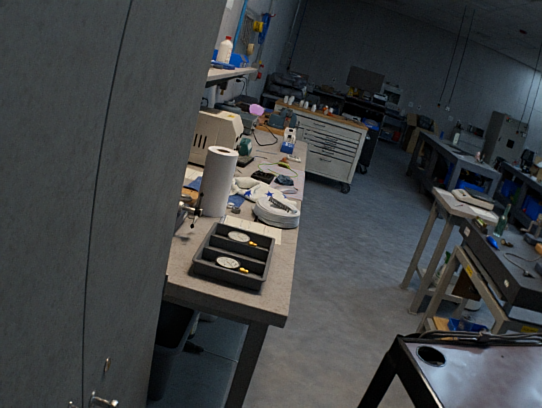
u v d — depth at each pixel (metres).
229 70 2.171
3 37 0.237
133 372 0.919
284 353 2.433
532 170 6.842
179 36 0.606
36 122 0.317
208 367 1.819
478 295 2.753
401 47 11.357
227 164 1.519
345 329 2.814
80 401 0.589
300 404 2.070
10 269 0.332
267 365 2.299
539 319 3.635
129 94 0.497
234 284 1.195
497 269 1.986
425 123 10.740
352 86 6.965
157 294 0.981
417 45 11.280
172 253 1.263
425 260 4.321
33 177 0.337
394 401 2.227
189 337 1.948
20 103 0.286
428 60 11.378
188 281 1.148
